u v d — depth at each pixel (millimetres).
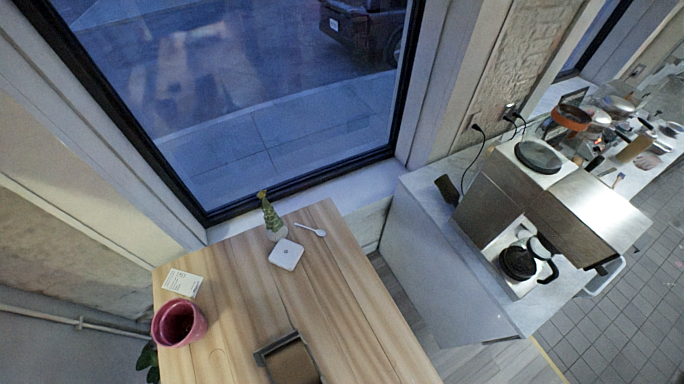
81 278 804
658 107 1620
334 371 654
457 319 1224
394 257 1746
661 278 1735
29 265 668
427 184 1242
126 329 1114
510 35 871
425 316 1605
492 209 817
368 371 651
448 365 1491
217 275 831
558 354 1474
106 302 981
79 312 894
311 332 720
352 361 669
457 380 1434
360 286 804
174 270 838
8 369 582
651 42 1574
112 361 948
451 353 1534
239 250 888
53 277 736
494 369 1456
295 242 906
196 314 638
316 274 832
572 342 1511
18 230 562
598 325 1562
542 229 658
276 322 738
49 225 604
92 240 712
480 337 1078
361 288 800
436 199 1185
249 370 655
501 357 1495
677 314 1557
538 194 635
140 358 936
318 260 862
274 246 897
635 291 1687
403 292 1805
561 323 1593
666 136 1475
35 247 632
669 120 1588
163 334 631
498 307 890
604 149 1325
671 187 2340
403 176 1277
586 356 1451
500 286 903
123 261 855
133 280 959
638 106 1463
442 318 1382
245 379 640
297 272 837
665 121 1611
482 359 1497
